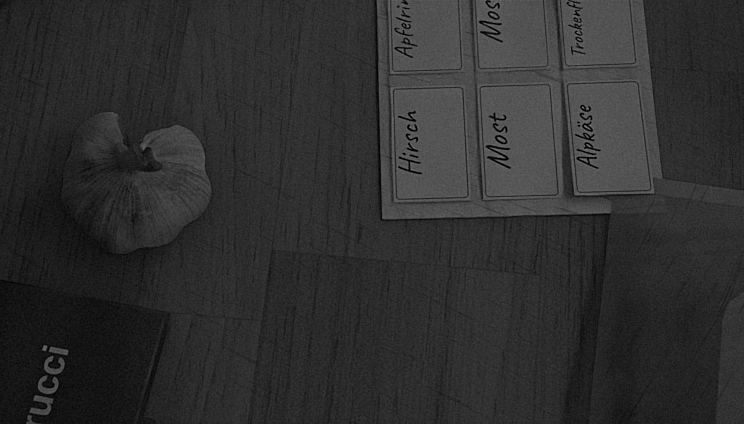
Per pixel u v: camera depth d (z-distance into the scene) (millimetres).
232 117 400
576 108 396
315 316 376
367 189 390
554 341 372
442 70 403
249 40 410
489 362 370
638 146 390
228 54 409
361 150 395
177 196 358
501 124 396
